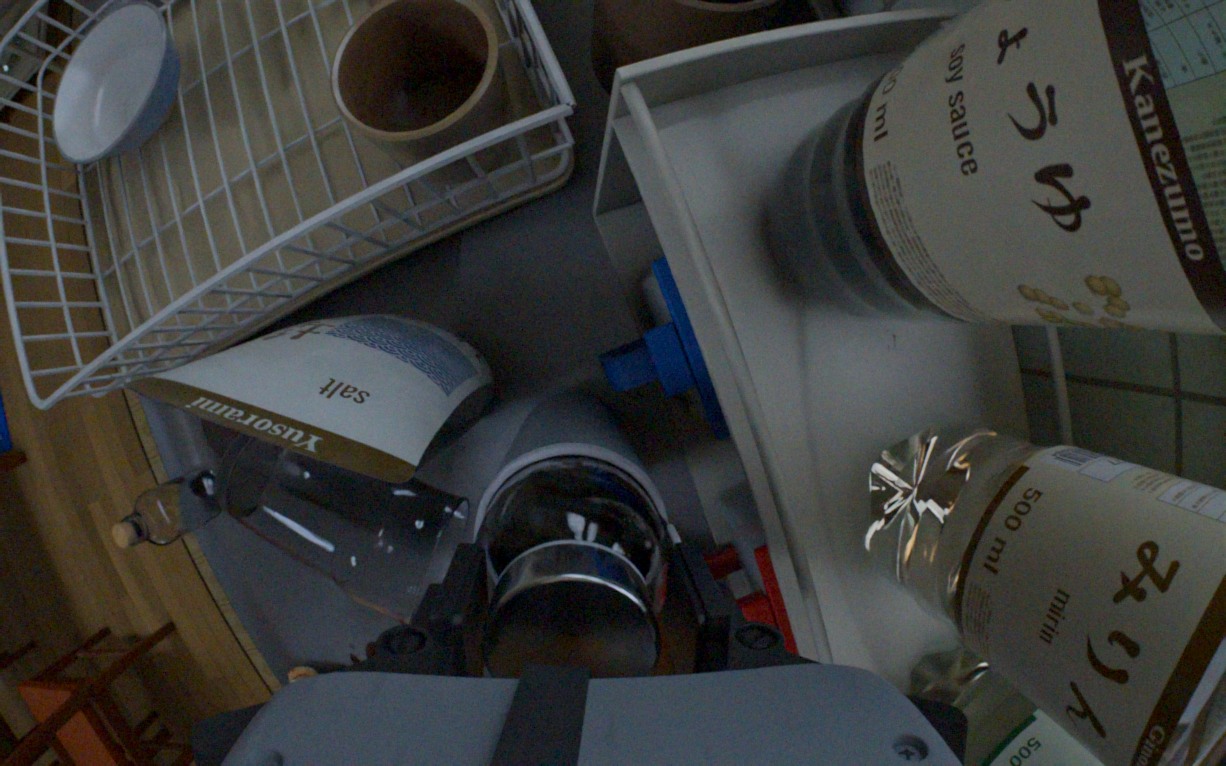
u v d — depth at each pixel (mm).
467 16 208
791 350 168
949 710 77
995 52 54
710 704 63
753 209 162
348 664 345
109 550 1105
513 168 253
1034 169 53
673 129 158
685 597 120
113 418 1071
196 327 248
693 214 161
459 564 124
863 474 174
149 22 224
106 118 248
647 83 135
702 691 66
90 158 216
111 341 1051
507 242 322
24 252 992
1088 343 170
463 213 295
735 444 170
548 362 331
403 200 311
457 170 264
